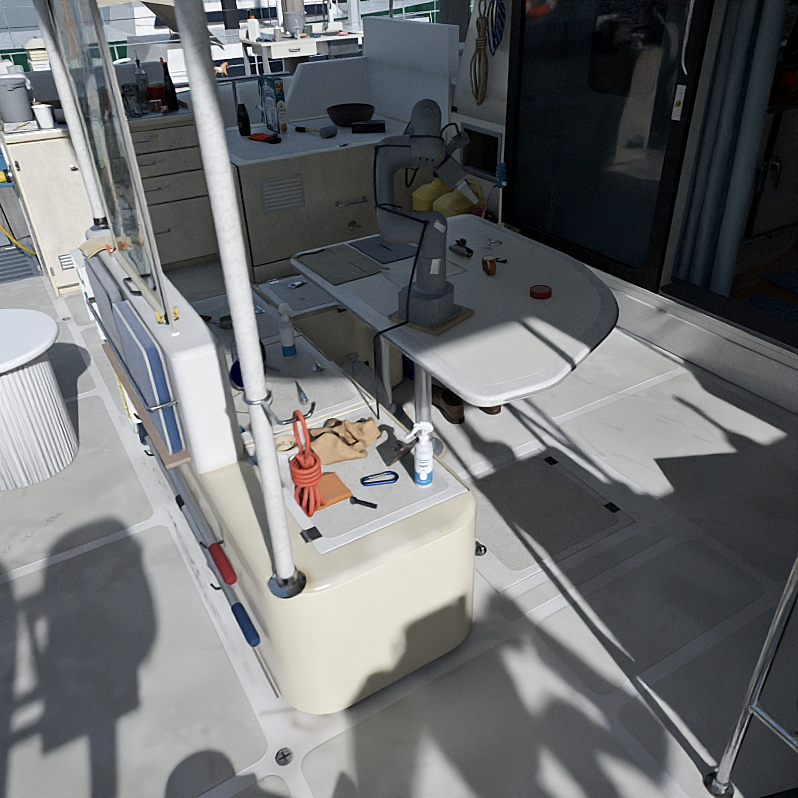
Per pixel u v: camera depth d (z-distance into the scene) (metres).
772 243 3.818
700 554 2.137
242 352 1.169
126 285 1.937
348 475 1.794
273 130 4.298
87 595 2.081
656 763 1.607
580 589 2.037
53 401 2.512
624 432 2.678
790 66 4.259
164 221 4.024
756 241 3.726
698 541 2.183
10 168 3.769
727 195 3.145
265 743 1.673
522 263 2.248
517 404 2.868
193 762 1.642
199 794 1.580
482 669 1.821
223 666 1.856
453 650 1.874
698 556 2.130
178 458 1.848
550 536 2.220
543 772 1.594
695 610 1.961
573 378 3.022
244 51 6.656
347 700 1.710
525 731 1.676
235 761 1.639
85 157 2.290
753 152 2.884
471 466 2.532
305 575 1.512
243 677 1.827
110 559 2.201
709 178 3.063
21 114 3.709
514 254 2.315
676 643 1.872
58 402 2.541
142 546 2.244
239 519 1.669
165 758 1.652
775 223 3.664
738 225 3.038
